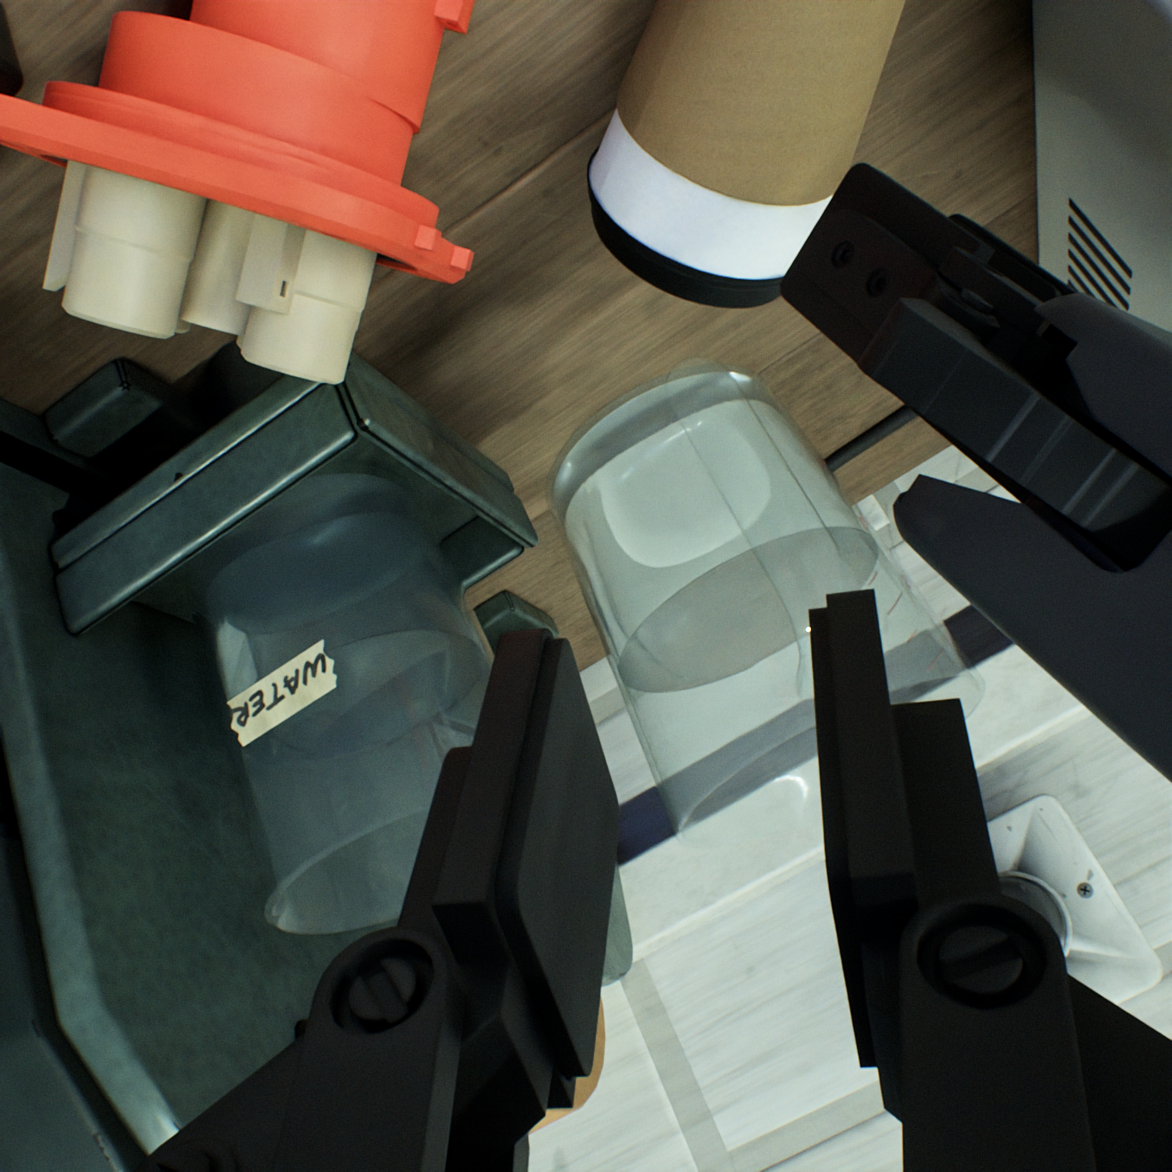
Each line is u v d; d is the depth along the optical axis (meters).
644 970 0.590
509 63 0.303
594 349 0.414
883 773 0.104
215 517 0.283
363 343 0.366
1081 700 0.173
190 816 0.298
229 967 0.280
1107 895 0.474
